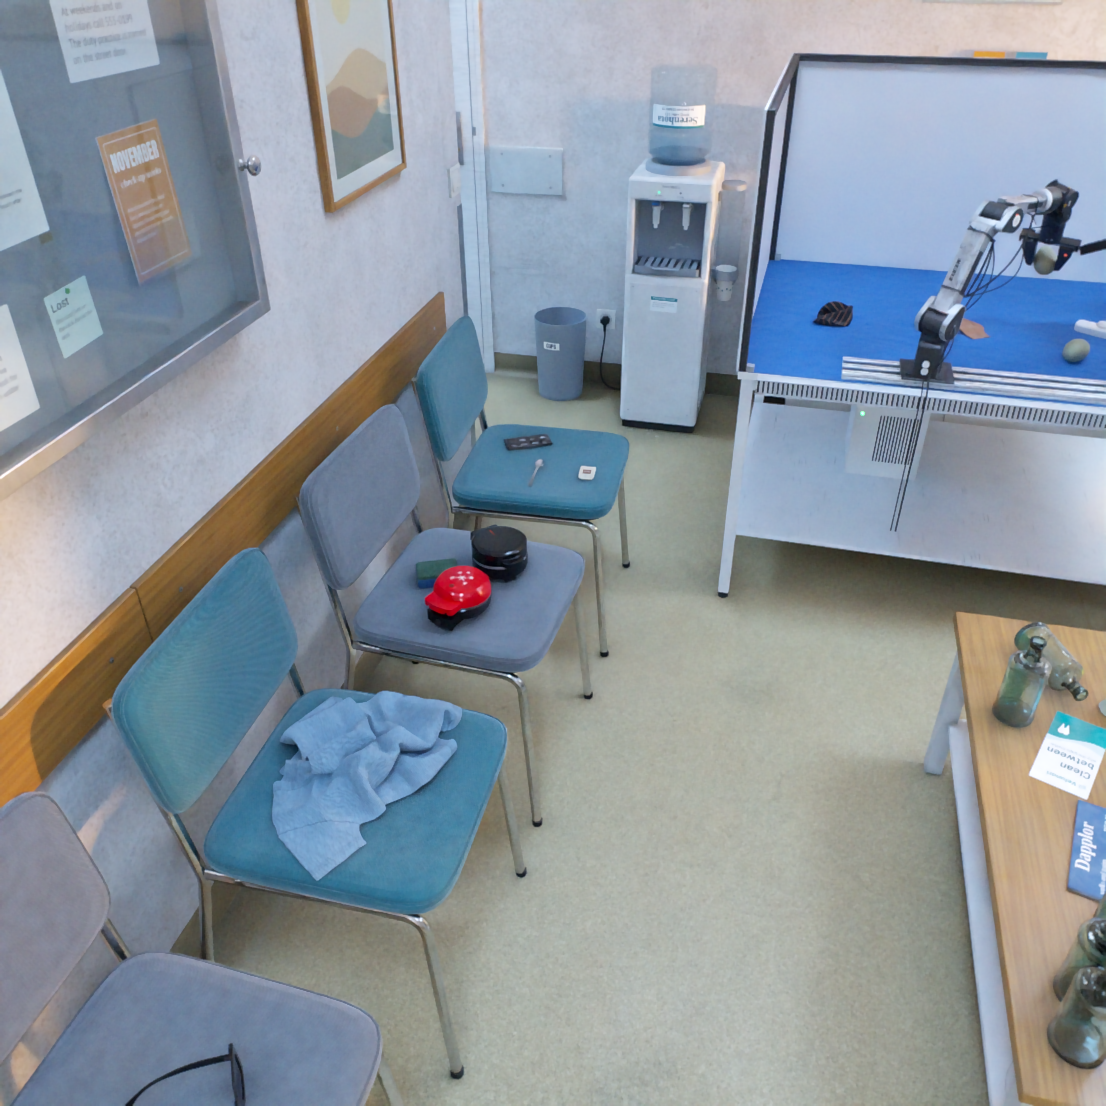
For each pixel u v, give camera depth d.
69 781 1.523
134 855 1.719
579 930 2.015
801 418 3.476
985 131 2.954
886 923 2.023
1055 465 3.175
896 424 3.010
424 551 2.321
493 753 1.775
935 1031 1.830
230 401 1.819
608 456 2.709
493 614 2.121
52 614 1.435
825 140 3.085
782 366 2.566
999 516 2.917
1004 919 1.518
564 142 3.762
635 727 2.507
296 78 1.889
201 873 1.627
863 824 2.239
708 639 2.802
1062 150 2.928
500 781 1.941
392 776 1.718
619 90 3.608
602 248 3.955
